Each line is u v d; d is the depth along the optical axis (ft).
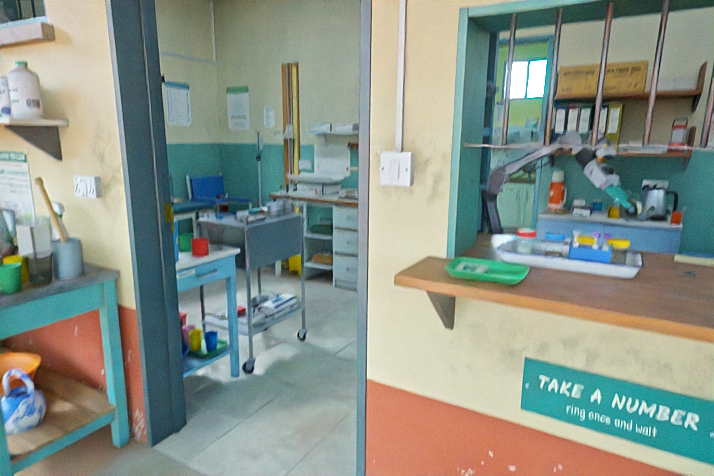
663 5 3.005
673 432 3.286
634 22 10.500
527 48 21.611
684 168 10.368
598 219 10.347
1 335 5.303
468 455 4.173
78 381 7.472
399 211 4.095
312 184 14.726
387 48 3.890
